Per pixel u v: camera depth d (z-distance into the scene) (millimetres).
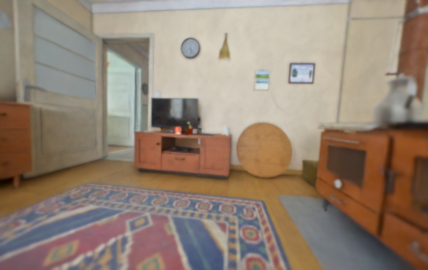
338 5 1804
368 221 721
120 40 2205
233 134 2044
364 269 670
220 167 1648
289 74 1897
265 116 1980
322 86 1877
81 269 608
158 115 1910
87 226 849
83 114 1959
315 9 1836
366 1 1553
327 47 1845
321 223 983
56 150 1670
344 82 1801
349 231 919
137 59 3245
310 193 1444
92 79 2076
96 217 930
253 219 987
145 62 3539
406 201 572
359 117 1560
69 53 1764
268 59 1934
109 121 3461
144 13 2092
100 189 1296
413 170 554
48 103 1572
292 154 1968
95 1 2054
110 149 3047
